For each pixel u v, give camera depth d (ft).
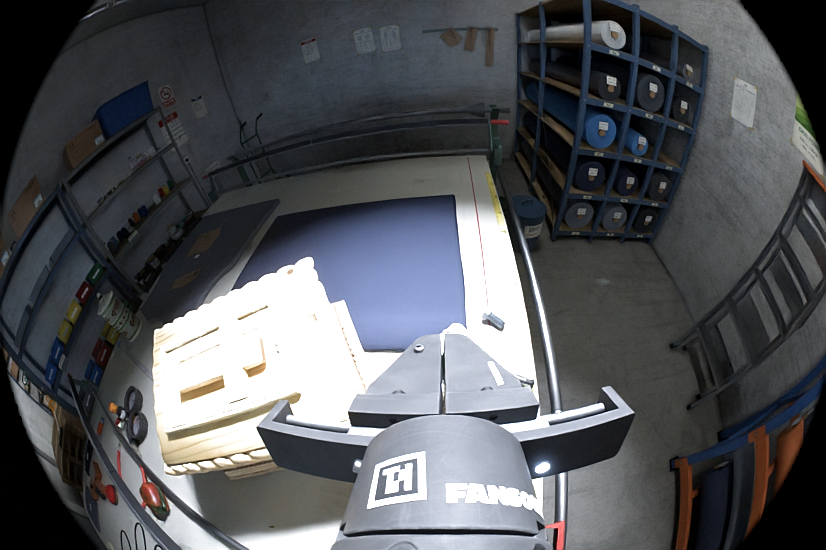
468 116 8.517
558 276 5.341
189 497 0.887
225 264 2.554
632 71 2.639
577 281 5.164
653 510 1.652
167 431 0.603
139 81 3.117
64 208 1.758
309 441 0.248
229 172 8.831
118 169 3.585
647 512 1.688
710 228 3.106
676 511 1.354
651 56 2.802
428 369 0.400
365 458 0.210
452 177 3.246
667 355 3.490
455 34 6.120
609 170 4.870
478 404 0.271
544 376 3.929
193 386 0.740
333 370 0.868
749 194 1.715
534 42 4.685
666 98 2.731
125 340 1.988
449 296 1.939
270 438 0.257
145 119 3.828
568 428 0.222
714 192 2.793
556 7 3.336
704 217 3.269
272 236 2.866
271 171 10.873
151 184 5.072
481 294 1.931
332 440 0.246
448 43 6.406
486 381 0.349
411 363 0.425
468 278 2.055
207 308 0.999
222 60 6.298
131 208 4.409
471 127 8.842
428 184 3.182
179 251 3.067
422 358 0.439
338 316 1.517
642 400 3.122
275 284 1.074
